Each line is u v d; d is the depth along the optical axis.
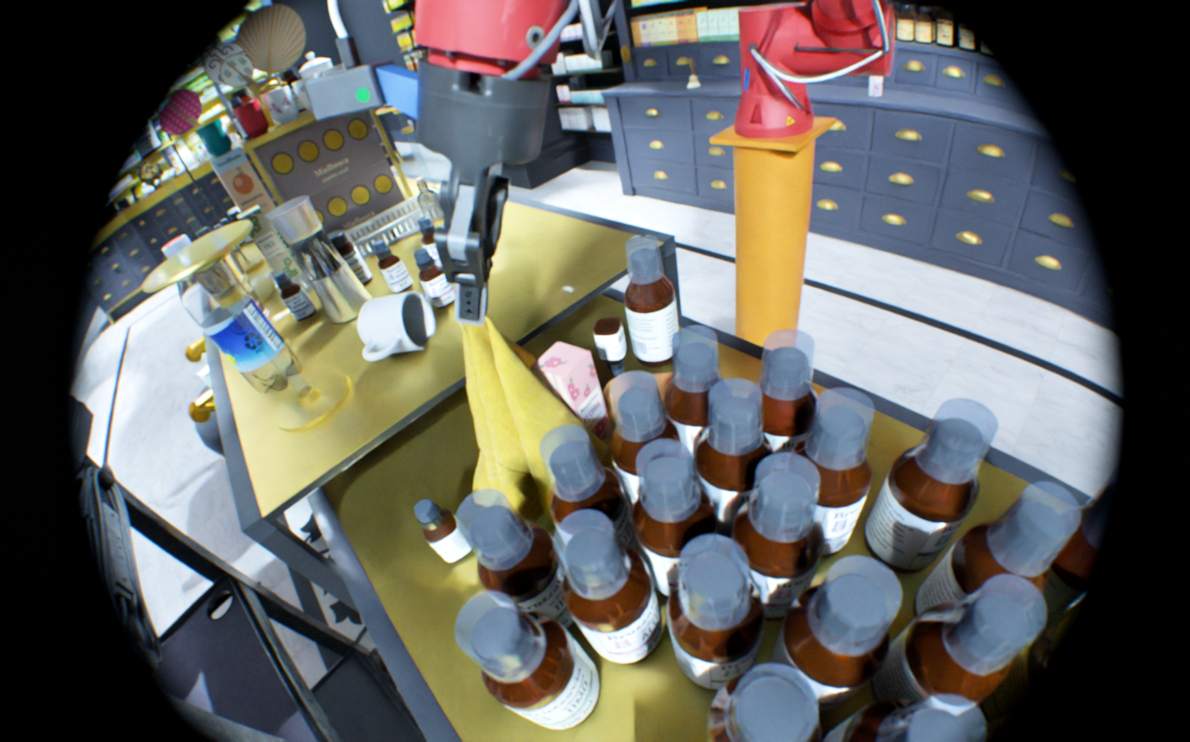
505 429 0.394
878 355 1.824
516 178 4.171
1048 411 1.450
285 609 0.945
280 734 0.620
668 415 0.433
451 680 0.385
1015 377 1.588
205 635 0.768
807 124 0.779
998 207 1.765
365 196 0.930
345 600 0.538
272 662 0.704
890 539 0.348
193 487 2.135
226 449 0.517
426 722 0.362
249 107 0.714
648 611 0.315
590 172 4.138
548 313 0.575
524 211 0.845
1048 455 1.337
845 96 1.985
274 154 0.783
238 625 0.775
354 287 0.668
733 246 2.668
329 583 0.512
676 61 2.737
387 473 0.584
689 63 2.681
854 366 1.810
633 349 0.628
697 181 2.971
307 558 0.479
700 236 2.835
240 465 0.489
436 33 0.204
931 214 2.014
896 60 1.864
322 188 0.868
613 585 0.280
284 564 1.682
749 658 0.289
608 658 0.359
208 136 0.694
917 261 2.222
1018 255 1.810
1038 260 1.742
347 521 0.539
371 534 0.518
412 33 5.249
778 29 0.674
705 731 0.322
